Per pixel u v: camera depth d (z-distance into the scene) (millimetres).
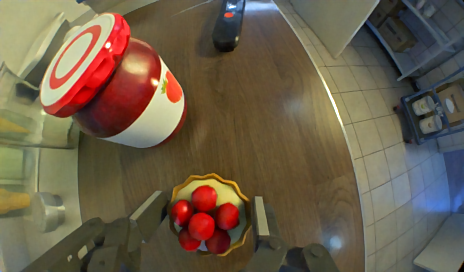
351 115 988
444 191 623
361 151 907
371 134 928
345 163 115
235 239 90
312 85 138
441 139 724
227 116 137
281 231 106
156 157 133
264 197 115
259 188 118
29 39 175
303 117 130
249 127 132
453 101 413
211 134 134
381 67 1082
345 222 100
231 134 132
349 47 1172
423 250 511
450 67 486
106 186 129
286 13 1359
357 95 1027
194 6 180
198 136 134
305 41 1218
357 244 92
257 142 128
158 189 124
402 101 814
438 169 709
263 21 169
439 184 665
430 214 614
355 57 1134
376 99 999
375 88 1027
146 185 126
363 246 90
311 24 1227
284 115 132
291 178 117
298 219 107
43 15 197
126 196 125
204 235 73
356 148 917
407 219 676
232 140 131
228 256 104
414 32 762
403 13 769
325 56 1155
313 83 139
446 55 489
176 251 108
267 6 180
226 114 137
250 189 118
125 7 235
